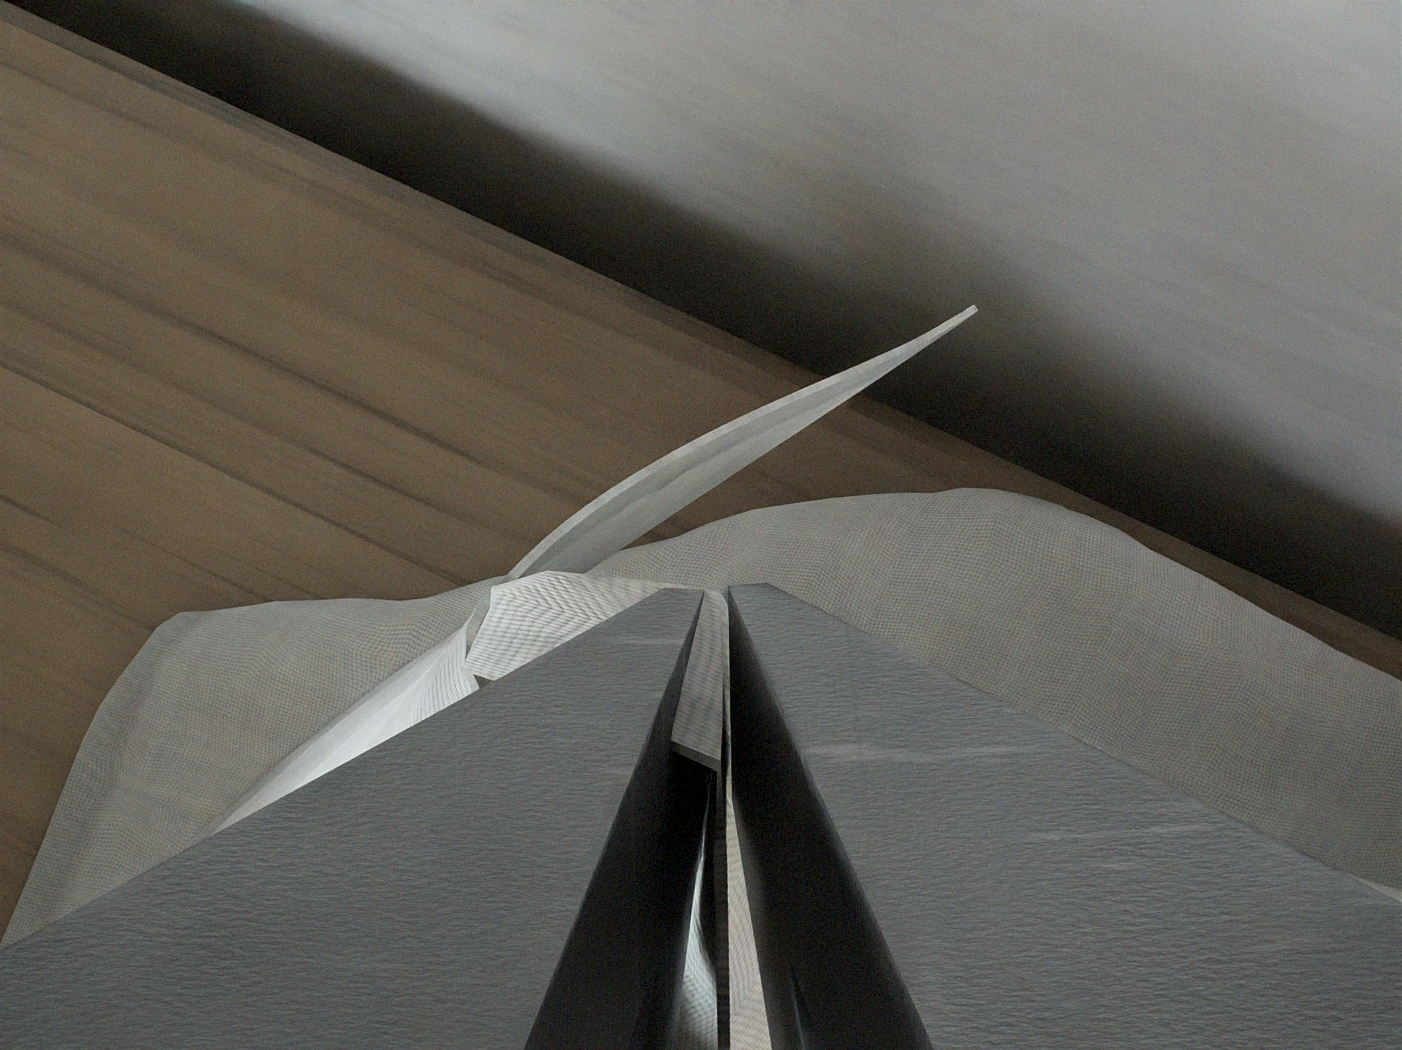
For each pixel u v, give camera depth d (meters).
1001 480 0.388
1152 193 0.350
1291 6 0.303
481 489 0.391
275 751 0.374
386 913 0.106
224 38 0.440
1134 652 0.362
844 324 0.426
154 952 0.102
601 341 0.395
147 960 0.102
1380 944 0.101
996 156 0.360
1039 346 0.402
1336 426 0.381
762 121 0.381
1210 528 0.429
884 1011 0.105
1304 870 0.107
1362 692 0.363
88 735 0.379
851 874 0.110
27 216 0.403
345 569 0.389
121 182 0.404
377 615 0.374
